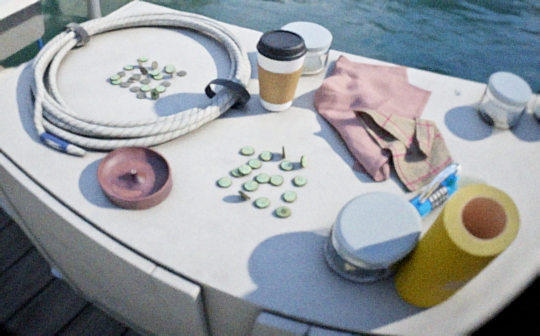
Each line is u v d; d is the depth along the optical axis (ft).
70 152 1.325
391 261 0.774
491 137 1.405
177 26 2.420
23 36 2.490
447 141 1.431
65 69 1.896
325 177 1.309
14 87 1.690
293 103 1.743
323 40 1.924
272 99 1.637
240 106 1.689
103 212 1.098
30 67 1.875
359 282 0.854
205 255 0.980
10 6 2.045
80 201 1.125
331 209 1.160
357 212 0.947
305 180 1.286
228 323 1.015
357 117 1.520
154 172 1.281
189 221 1.109
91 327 2.158
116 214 1.100
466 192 0.758
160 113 1.641
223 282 0.883
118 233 1.024
